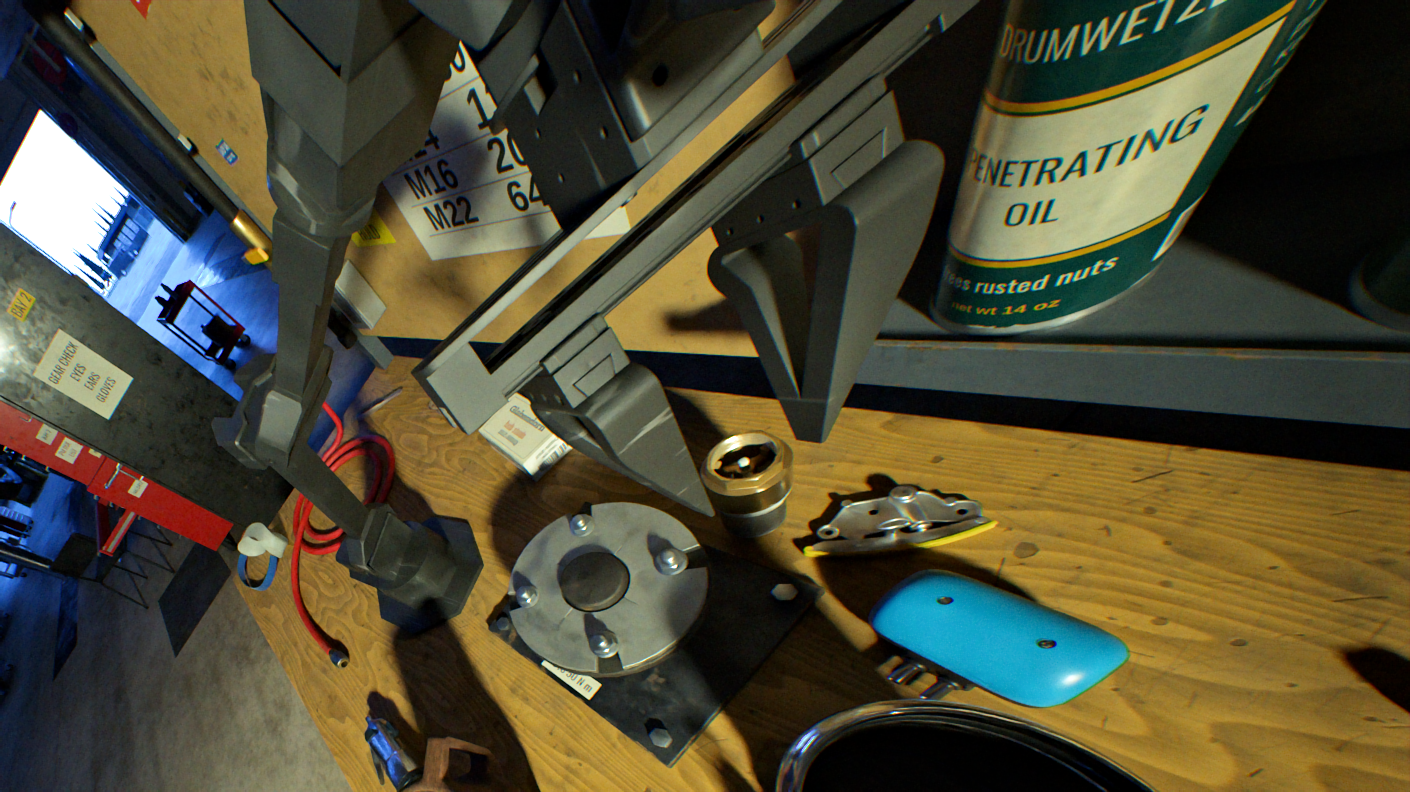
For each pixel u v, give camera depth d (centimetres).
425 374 12.6
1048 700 28.5
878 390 113.3
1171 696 28.0
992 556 34.9
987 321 22.1
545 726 52.5
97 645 474.5
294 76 13.9
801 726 38.3
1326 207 17.5
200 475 219.1
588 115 9.9
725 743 41.2
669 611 38.8
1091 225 17.7
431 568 66.0
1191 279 19.1
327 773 188.0
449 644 66.1
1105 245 18.2
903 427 41.4
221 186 79.0
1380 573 25.3
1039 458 35.2
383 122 15.5
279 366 28.7
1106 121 15.3
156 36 55.8
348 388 312.4
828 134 10.7
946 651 31.6
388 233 61.9
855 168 10.9
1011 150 17.2
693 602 37.9
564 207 12.7
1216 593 28.3
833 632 39.3
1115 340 19.8
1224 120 15.0
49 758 437.4
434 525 76.6
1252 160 19.0
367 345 105.3
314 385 32.1
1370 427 70.2
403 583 65.8
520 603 48.4
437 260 60.5
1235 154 19.1
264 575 111.7
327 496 52.1
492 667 60.0
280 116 16.0
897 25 10.0
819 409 14.8
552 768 50.2
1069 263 18.9
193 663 309.3
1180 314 18.9
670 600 39.1
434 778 40.7
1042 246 18.8
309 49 12.8
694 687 43.4
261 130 59.4
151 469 207.0
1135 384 19.0
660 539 41.6
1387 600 24.9
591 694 49.3
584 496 60.6
